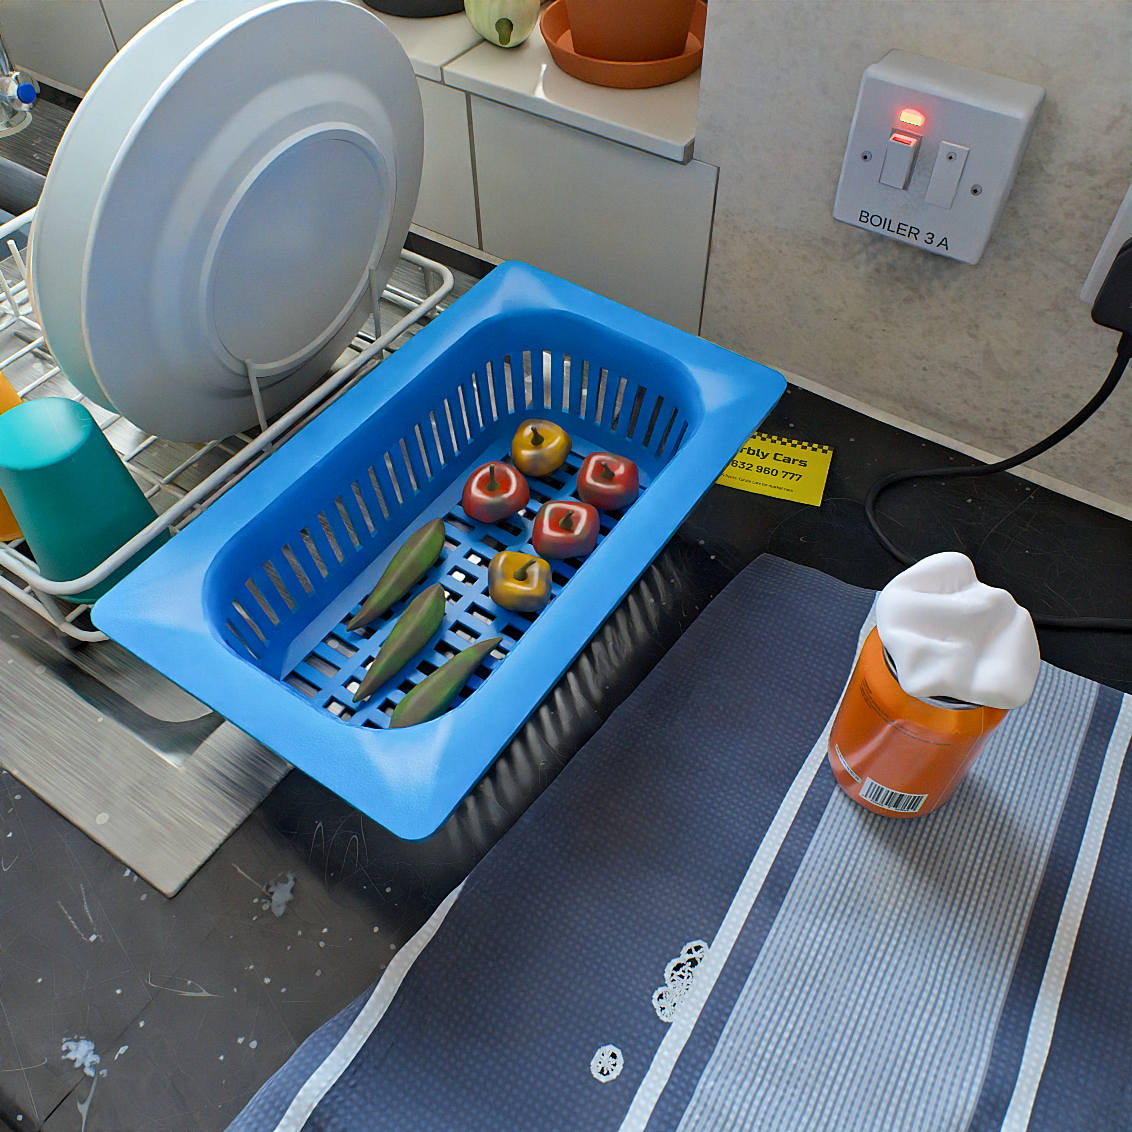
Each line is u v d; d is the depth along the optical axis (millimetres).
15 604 600
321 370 705
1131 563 606
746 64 579
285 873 488
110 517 545
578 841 490
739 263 674
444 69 691
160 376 558
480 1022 442
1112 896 476
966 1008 445
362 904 478
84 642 583
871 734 449
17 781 519
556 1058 434
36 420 523
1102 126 497
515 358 635
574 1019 442
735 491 645
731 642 555
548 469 626
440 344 590
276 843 497
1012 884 479
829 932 466
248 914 475
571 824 494
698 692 539
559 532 583
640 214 691
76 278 518
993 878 482
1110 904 474
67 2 895
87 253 476
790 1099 424
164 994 453
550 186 720
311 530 547
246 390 622
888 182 536
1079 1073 427
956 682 406
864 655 443
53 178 478
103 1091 428
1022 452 598
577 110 653
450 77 692
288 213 554
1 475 510
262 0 523
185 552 491
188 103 471
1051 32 482
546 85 673
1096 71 482
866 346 660
